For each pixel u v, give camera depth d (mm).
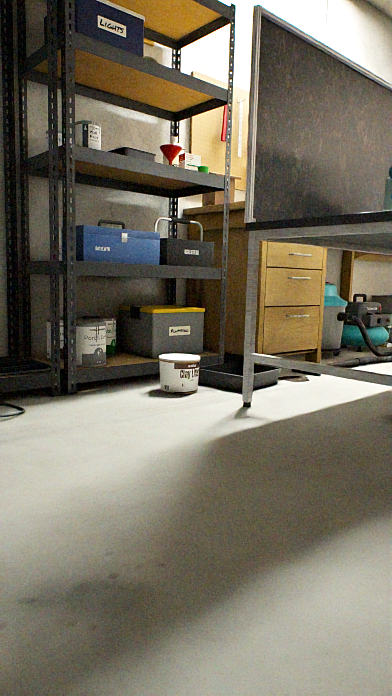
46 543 933
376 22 4074
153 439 1555
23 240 2354
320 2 3595
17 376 1968
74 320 2096
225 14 2433
